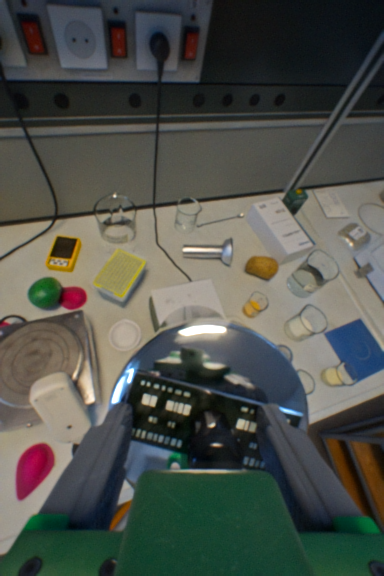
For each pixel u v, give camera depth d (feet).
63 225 2.580
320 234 3.058
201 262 2.622
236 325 0.507
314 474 0.309
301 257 2.831
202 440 0.403
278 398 0.507
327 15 1.743
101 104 1.808
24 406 1.465
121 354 2.081
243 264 2.690
